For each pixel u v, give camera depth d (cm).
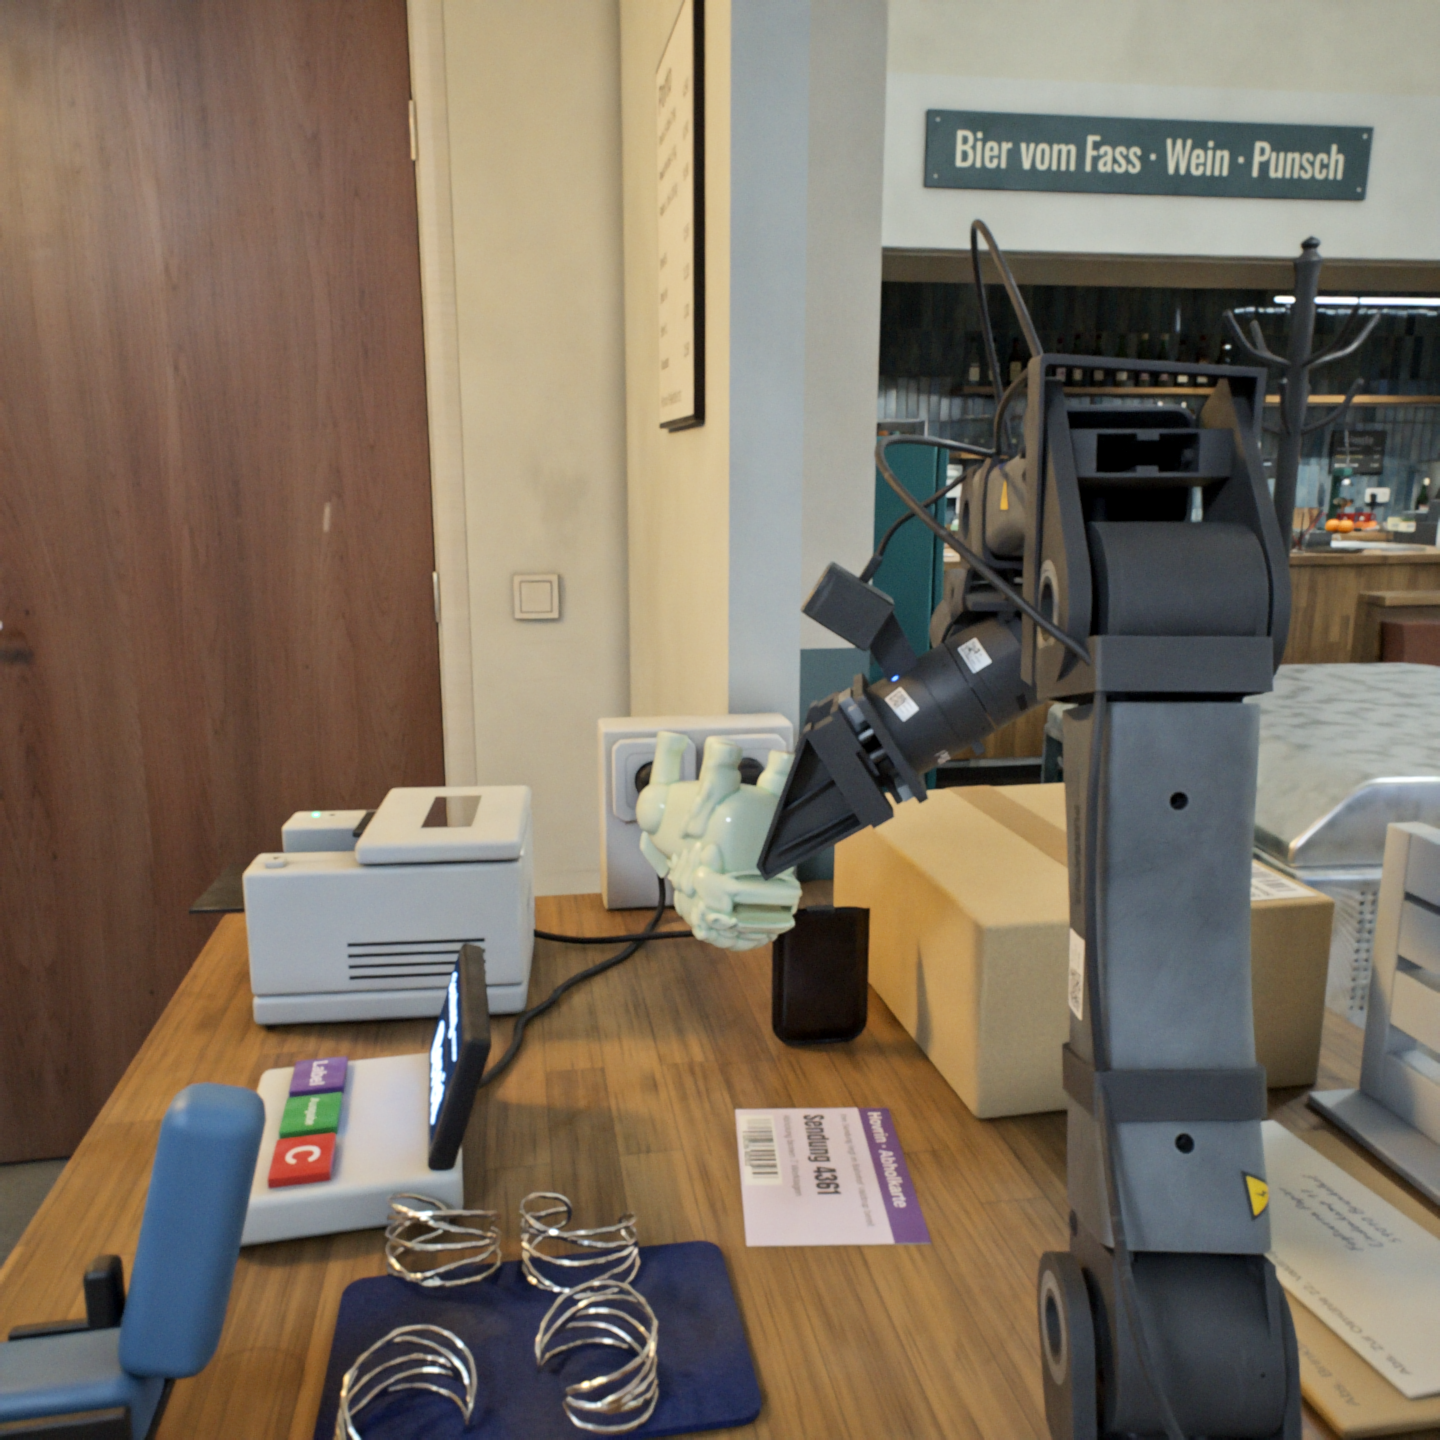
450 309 211.8
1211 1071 43.3
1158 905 44.3
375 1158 72.6
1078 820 45.8
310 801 226.2
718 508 127.5
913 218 383.7
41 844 219.7
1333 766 130.9
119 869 222.9
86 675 215.3
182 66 199.3
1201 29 387.3
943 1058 88.6
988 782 507.1
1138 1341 37.9
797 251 117.8
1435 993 78.5
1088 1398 42.5
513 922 96.1
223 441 211.4
